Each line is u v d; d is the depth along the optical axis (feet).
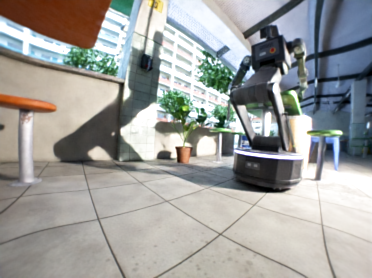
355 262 0.826
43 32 1.292
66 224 1.092
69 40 1.473
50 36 1.359
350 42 10.545
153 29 4.900
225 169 4.518
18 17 1.129
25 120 1.676
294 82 20.352
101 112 4.232
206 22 8.538
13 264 0.679
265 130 4.526
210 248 1.097
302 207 1.808
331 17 8.628
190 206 1.906
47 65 2.809
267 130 4.517
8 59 2.437
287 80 19.622
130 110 4.638
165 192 2.343
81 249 0.854
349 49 10.777
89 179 2.486
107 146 4.454
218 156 5.786
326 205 1.771
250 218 1.613
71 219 1.192
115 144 4.647
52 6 1.003
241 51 11.622
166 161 5.264
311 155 6.642
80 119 3.789
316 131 3.052
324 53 12.368
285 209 1.800
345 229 1.171
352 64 13.404
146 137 5.157
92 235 1.050
